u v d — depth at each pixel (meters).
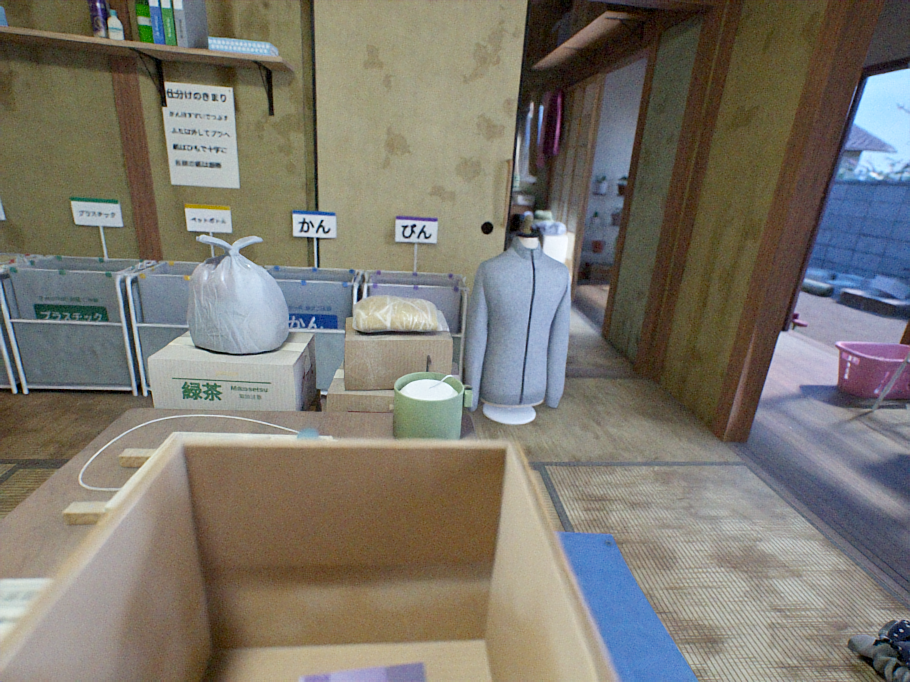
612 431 2.226
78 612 0.301
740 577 1.441
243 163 2.285
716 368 2.273
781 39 1.943
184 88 2.161
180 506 0.438
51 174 2.227
